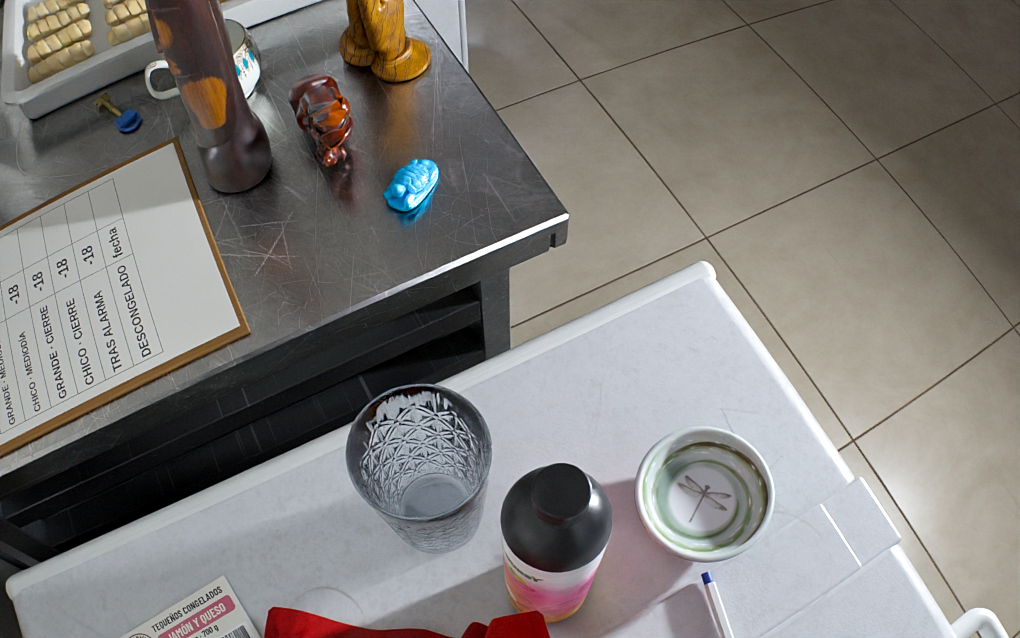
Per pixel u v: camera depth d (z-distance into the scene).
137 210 0.640
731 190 1.776
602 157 1.816
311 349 0.614
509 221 0.640
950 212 1.764
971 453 1.464
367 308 0.608
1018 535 1.373
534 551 0.365
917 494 1.425
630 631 0.515
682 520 0.543
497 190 0.655
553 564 0.366
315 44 0.744
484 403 0.597
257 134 0.631
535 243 0.652
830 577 0.530
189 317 0.590
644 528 0.529
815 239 1.714
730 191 1.774
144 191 0.650
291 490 0.560
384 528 0.549
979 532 1.381
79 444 0.552
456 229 0.636
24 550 0.656
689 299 0.642
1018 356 1.573
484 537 0.547
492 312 0.740
